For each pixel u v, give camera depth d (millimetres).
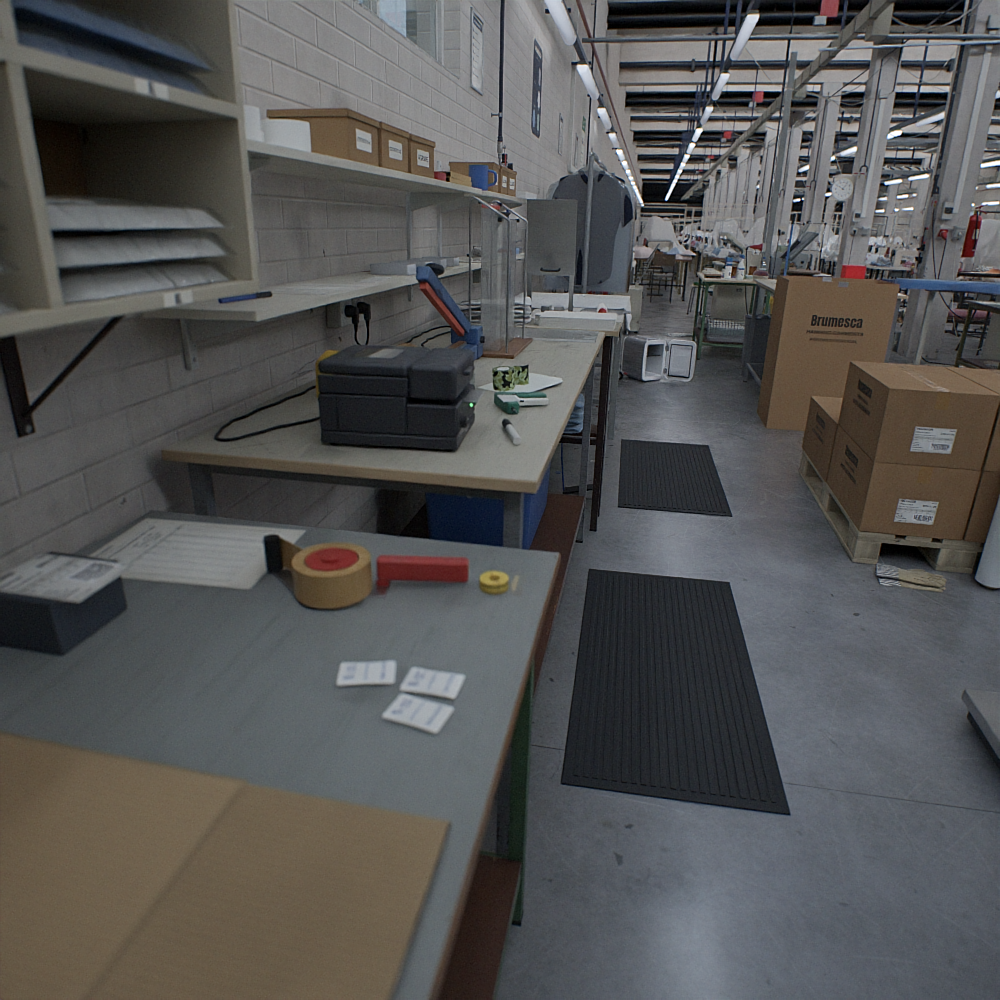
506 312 2184
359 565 966
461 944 1158
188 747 702
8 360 1002
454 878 567
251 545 1142
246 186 1037
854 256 10769
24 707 752
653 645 2325
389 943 500
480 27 3344
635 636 2369
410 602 982
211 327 1386
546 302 3797
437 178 2163
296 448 1304
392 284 1828
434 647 879
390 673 819
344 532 1199
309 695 785
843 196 10549
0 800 613
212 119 1003
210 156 1025
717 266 8419
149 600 973
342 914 521
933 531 2822
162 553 1108
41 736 710
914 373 2961
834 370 4680
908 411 2684
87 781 638
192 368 1417
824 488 3471
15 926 502
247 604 969
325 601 948
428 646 881
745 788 1731
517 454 1292
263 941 499
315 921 515
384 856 571
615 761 1811
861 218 10565
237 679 809
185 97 880
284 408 1581
